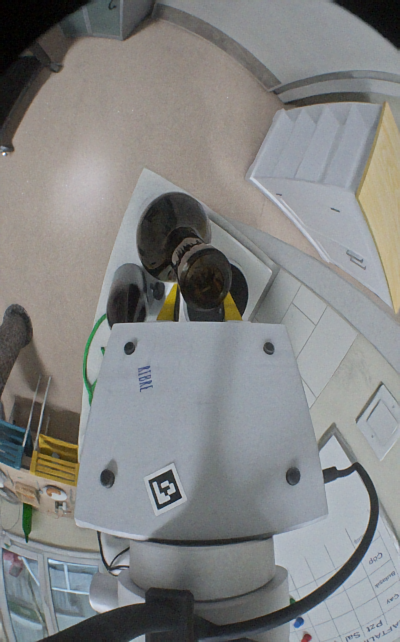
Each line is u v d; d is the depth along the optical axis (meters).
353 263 1.158
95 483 0.061
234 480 0.067
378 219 0.542
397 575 0.122
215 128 0.892
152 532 0.055
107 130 0.684
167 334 0.102
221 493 0.064
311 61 0.328
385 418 0.254
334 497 0.301
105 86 0.492
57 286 1.041
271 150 0.984
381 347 0.284
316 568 0.273
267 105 0.842
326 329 0.405
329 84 0.425
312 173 0.765
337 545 0.259
